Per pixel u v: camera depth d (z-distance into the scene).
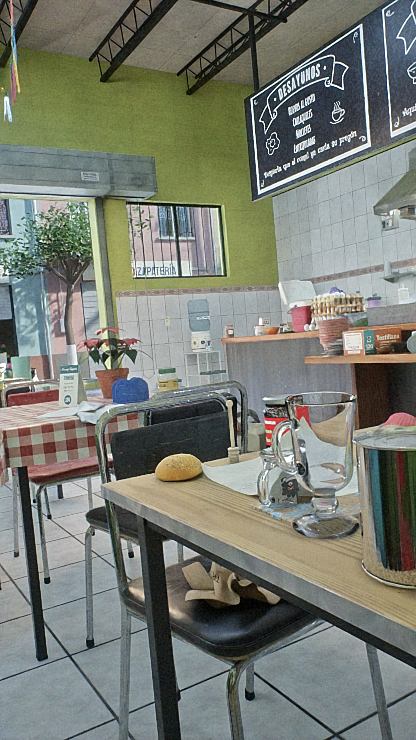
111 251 7.116
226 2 6.037
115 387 2.265
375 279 6.870
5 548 3.047
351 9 6.382
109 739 1.496
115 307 7.142
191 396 1.466
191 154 7.663
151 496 0.875
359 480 0.533
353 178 6.994
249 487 0.874
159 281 7.442
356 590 0.506
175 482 0.948
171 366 7.530
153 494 0.885
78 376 2.367
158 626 0.962
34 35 6.343
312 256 7.739
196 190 7.703
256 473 0.953
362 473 0.525
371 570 0.527
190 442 1.425
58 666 1.863
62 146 6.803
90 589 1.942
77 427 1.921
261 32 6.219
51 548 2.984
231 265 7.984
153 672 0.981
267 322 5.755
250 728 1.491
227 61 6.787
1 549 3.037
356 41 4.607
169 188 7.505
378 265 6.809
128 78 7.214
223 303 7.919
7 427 1.863
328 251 7.477
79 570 2.655
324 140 5.014
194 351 7.445
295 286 4.896
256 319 8.192
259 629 1.062
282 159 5.500
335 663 1.745
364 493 0.525
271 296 8.320
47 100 6.713
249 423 3.999
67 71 6.827
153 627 0.961
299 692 1.621
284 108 5.402
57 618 2.198
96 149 7.009
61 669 1.844
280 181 5.557
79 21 6.149
